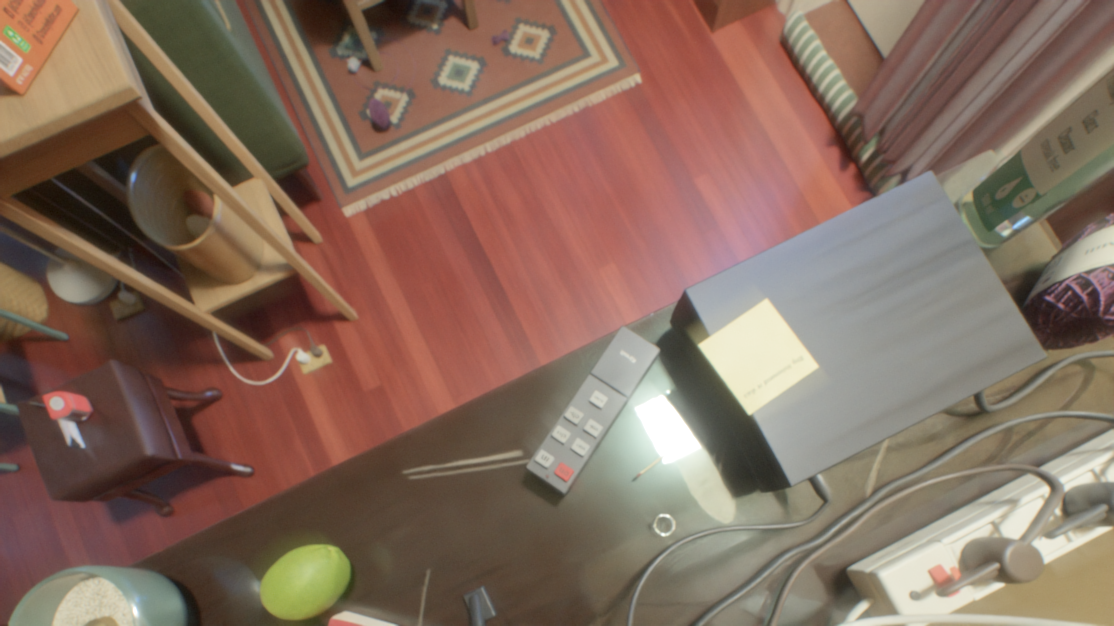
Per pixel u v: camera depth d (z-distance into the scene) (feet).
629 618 0.787
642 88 3.884
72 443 2.666
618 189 3.788
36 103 1.712
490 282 3.710
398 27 3.940
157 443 2.822
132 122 1.885
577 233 3.749
